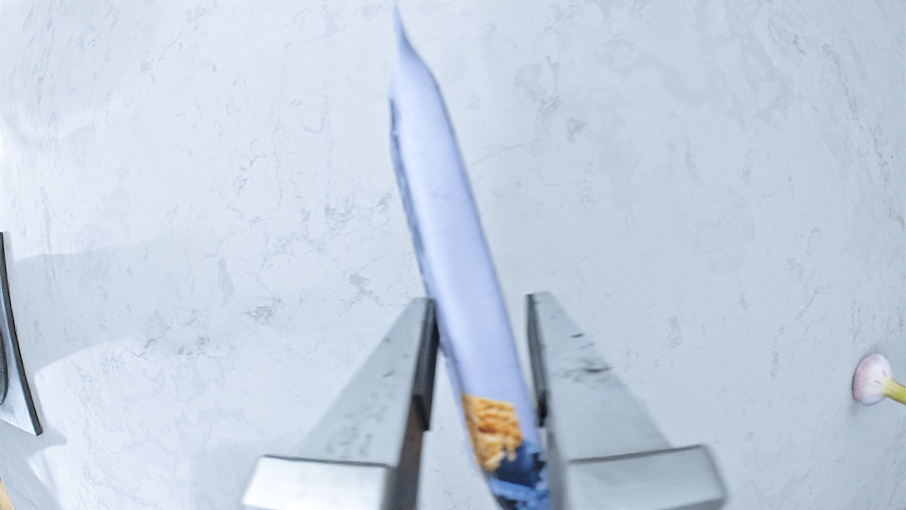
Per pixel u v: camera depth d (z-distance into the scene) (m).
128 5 0.200
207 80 0.203
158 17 0.200
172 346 0.224
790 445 0.205
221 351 0.221
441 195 0.099
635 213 0.197
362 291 0.211
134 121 0.209
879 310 0.190
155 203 0.214
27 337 0.238
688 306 0.200
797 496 0.209
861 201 0.183
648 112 0.190
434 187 0.099
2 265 0.229
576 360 0.081
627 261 0.200
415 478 0.077
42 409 0.247
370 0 0.192
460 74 0.194
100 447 0.243
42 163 0.218
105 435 0.240
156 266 0.218
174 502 0.242
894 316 0.189
